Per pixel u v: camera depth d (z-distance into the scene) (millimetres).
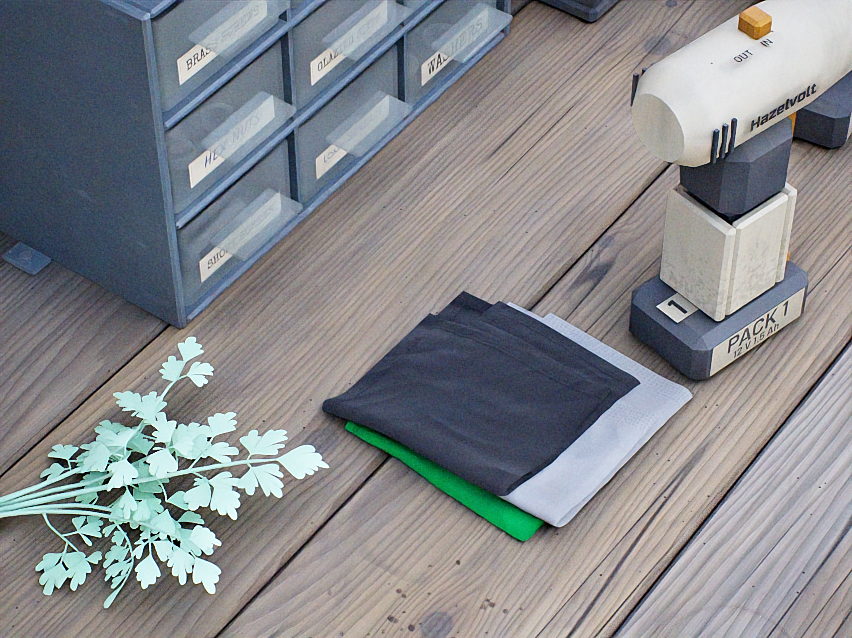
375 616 1058
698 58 1034
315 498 1109
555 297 1209
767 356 1177
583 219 1253
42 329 1194
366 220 1253
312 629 1052
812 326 1192
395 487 1114
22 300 1209
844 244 1237
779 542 1088
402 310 1202
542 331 1181
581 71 1346
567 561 1080
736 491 1111
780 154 1087
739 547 1086
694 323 1147
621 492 1111
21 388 1163
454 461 1098
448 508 1104
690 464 1124
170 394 1160
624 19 1381
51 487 1115
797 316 1188
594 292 1211
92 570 1078
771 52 1042
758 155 1075
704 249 1122
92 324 1196
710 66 1031
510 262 1228
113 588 1062
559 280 1222
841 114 1271
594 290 1212
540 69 1347
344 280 1219
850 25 1068
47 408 1153
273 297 1210
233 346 1184
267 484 1071
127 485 1116
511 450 1112
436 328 1188
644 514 1101
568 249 1235
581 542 1089
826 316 1197
